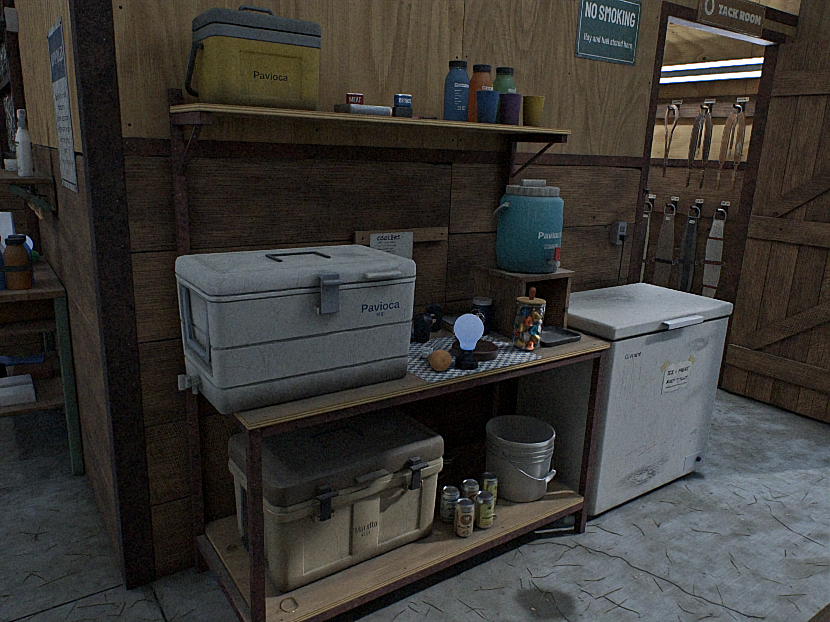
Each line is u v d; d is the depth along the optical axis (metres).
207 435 2.135
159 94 1.812
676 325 2.517
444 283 2.583
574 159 2.851
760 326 3.856
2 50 4.982
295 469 1.843
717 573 2.296
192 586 2.125
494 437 2.375
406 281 1.779
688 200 4.324
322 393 1.721
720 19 3.220
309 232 2.183
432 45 2.295
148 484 2.057
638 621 2.044
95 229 1.791
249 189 2.027
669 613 2.085
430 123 1.983
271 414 1.592
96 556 2.257
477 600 2.111
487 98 2.118
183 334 1.748
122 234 1.834
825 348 3.581
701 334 2.717
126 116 1.776
